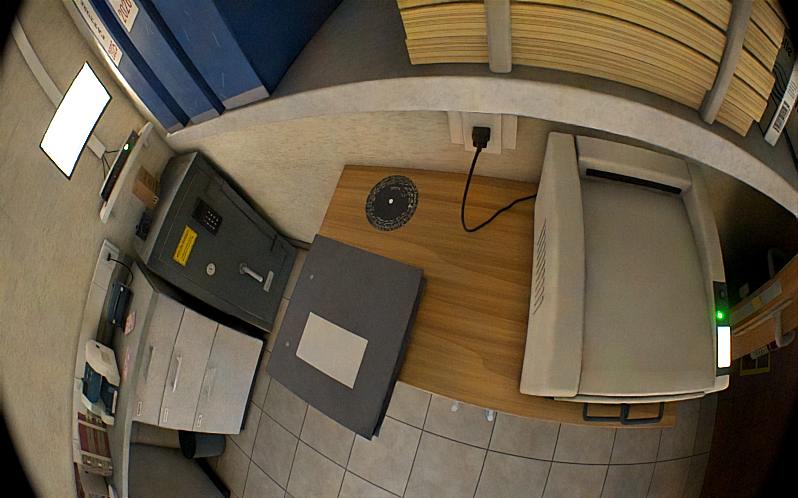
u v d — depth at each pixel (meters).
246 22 0.150
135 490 0.529
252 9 0.151
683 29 0.051
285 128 0.754
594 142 0.365
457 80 0.131
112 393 0.605
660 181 0.308
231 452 1.291
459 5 0.103
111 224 0.846
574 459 0.837
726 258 0.397
